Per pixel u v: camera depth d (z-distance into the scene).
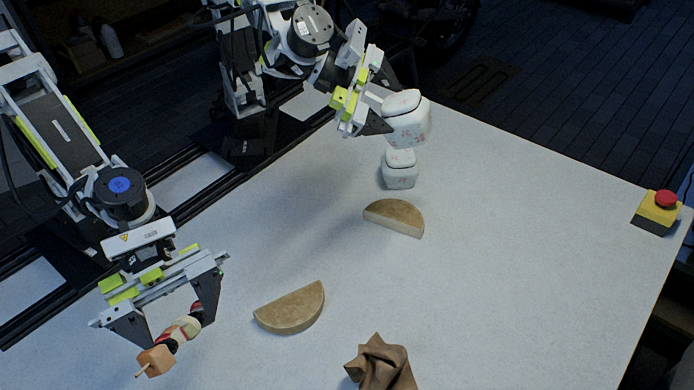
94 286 0.918
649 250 0.960
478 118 2.821
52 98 0.675
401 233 1.004
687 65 3.195
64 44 2.909
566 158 1.162
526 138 2.677
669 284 1.757
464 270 0.934
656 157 2.543
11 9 2.189
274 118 1.223
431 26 2.756
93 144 0.705
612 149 2.601
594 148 2.606
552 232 0.998
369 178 1.125
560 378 0.779
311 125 1.228
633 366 1.739
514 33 3.558
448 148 1.198
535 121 2.787
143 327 0.630
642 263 0.938
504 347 0.819
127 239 0.603
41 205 2.381
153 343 0.637
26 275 0.945
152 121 2.859
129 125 2.835
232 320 0.866
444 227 1.013
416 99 0.776
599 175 1.118
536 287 0.903
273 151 1.141
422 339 0.832
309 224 1.026
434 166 1.151
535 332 0.838
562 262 0.943
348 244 0.985
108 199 0.604
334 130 1.259
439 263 0.947
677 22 3.634
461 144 1.208
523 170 1.135
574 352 0.810
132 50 3.151
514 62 3.263
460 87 3.048
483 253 0.963
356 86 0.753
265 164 1.155
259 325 0.857
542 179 1.112
